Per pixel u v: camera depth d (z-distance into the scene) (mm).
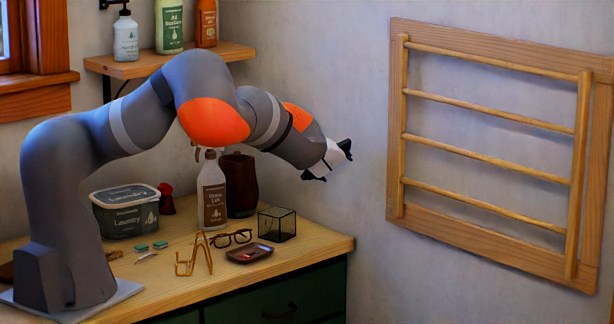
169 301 2677
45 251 2535
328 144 2856
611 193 2376
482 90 2613
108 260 2892
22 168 2496
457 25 2634
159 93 2401
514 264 2613
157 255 2940
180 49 3137
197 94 2337
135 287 2702
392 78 2815
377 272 3031
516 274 2638
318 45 3040
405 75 2761
